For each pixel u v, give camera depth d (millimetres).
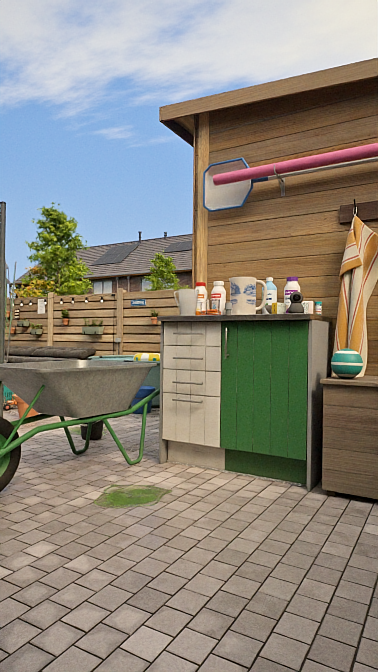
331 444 2100
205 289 2869
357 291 2357
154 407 4768
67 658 1025
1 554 1518
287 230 2687
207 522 1797
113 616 1181
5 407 4457
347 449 2063
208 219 2961
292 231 2671
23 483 2249
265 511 1920
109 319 7393
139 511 1902
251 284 2496
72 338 7816
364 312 2427
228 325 2404
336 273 2540
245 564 1464
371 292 2440
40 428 2139
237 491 2178
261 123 2777
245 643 1083
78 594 1281
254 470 2391
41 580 1353
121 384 2461
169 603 1242
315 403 2244
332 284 2551
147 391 4359
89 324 7617
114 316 7338
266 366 2293
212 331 2453
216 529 1732
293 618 1183
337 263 2537
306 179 2631
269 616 1191
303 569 1436
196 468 2549
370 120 2454
